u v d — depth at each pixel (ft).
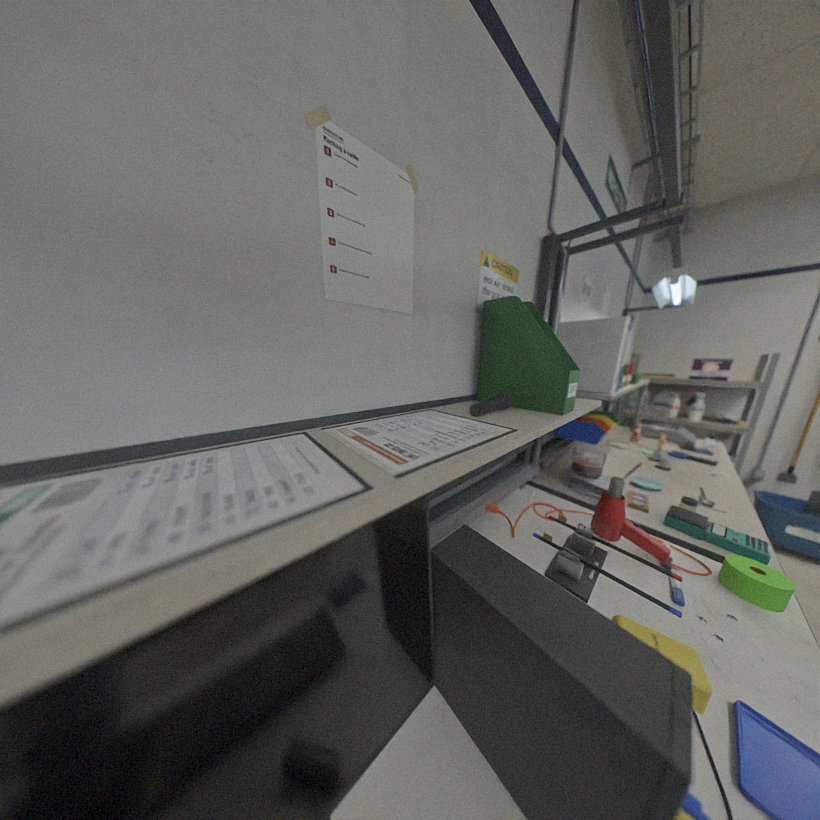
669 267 8.179
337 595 0.766
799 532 5.736
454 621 1.192
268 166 1.122
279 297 1.247
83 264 0.842
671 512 2.917
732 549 2.409
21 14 0.692
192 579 0.464
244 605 0.598
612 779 0.714
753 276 6.928
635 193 5.549
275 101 1.096
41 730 0.411
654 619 1.779
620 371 3.400
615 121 3.923
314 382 1.445
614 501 2.487
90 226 0.837
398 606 0.948
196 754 0.557
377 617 0.882
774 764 1.123
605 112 3.587
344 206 1.369
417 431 1.410
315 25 1.139
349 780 0.856
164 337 1.004
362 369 1.642
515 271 2.684
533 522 2.842
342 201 1.358
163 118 0.897
